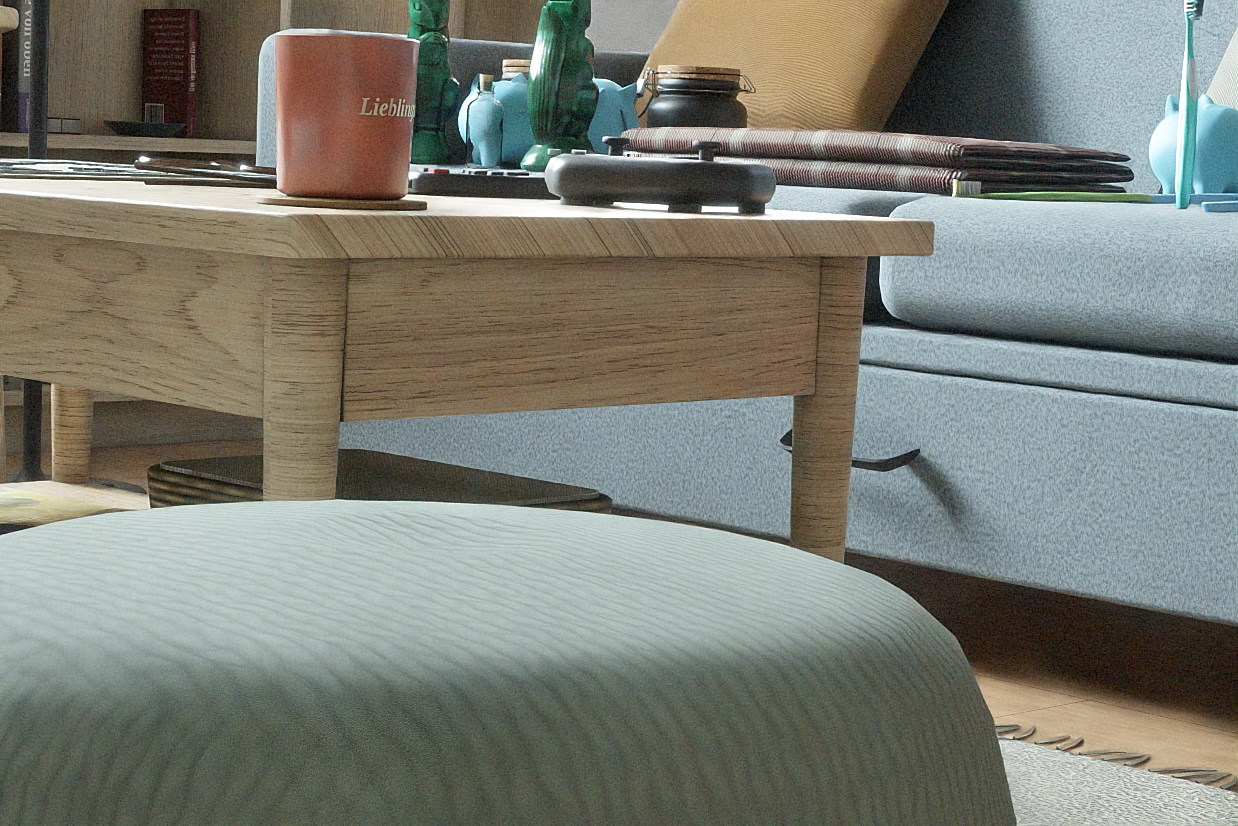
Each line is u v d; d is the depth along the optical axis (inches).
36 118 125.73
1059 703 90.75
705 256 64.43
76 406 95.51
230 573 35.54
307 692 31.42
